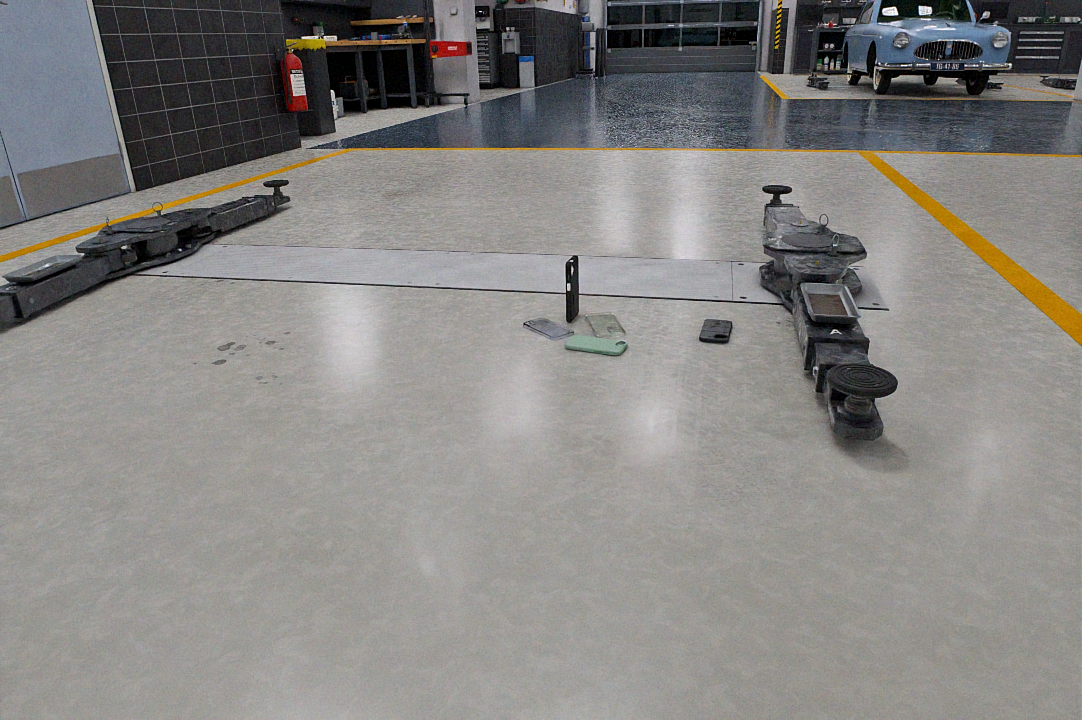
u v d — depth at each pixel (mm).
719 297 2165
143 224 2738
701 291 2221
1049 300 2072
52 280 2253
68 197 3825
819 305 1775
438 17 9569
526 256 2643
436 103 10052
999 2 14324
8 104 3436
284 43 5631
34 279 2198
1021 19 14501
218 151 4975
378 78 9421
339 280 2441
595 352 1810
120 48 4064
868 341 1581
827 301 1801
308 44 6446
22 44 3478
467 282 2374
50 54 3639
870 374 1336
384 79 10065
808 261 2040
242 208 3219
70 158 3818
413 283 2383
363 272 2519
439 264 2581
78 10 3779
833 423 1353
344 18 9510
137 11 4160
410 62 9240
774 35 15892
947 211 3156
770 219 2726
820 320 1670
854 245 2155
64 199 3801
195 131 4734
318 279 2460
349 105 9846
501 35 13304
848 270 2291
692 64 18098
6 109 3428
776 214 2713
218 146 4971
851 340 1589
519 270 2482
